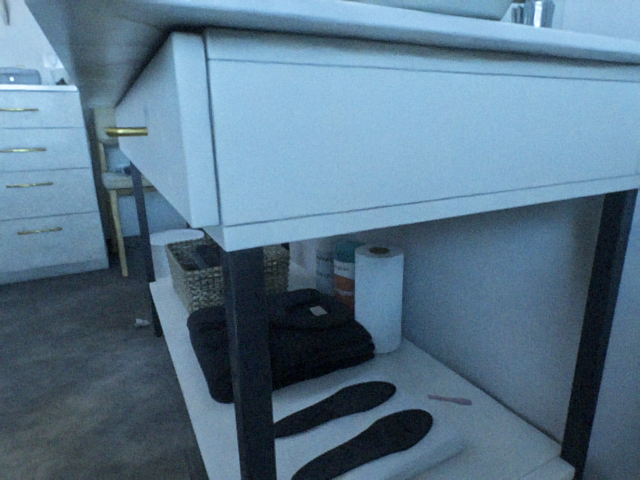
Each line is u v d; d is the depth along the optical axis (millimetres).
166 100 280
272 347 799
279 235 286
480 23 280
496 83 347
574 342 630
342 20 235
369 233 1098
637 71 435
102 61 356
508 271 719
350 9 235
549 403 684
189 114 243
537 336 686
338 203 302
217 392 722
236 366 299
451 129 336
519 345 721
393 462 579
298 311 957
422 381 795
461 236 806
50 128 1783
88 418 1003
